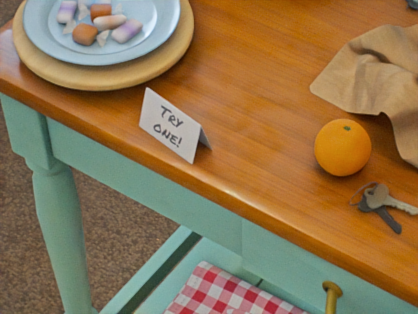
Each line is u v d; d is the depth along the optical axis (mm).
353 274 1007
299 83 1125
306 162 1060
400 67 1046
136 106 1109
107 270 1903
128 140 1081
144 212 1980
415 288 970
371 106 1064
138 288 1638
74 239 1379
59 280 1449
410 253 992
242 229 1090
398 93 1015
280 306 1586
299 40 1164
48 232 1363
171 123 1059
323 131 1028
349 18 1184
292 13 1190
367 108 1069
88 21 1139
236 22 1183
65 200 1319
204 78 1131
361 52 1121
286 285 1111
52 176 1291
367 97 1070
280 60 1146
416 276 977
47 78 1104
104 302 1863
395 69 1040
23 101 1139
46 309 1856
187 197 1136
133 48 1102
